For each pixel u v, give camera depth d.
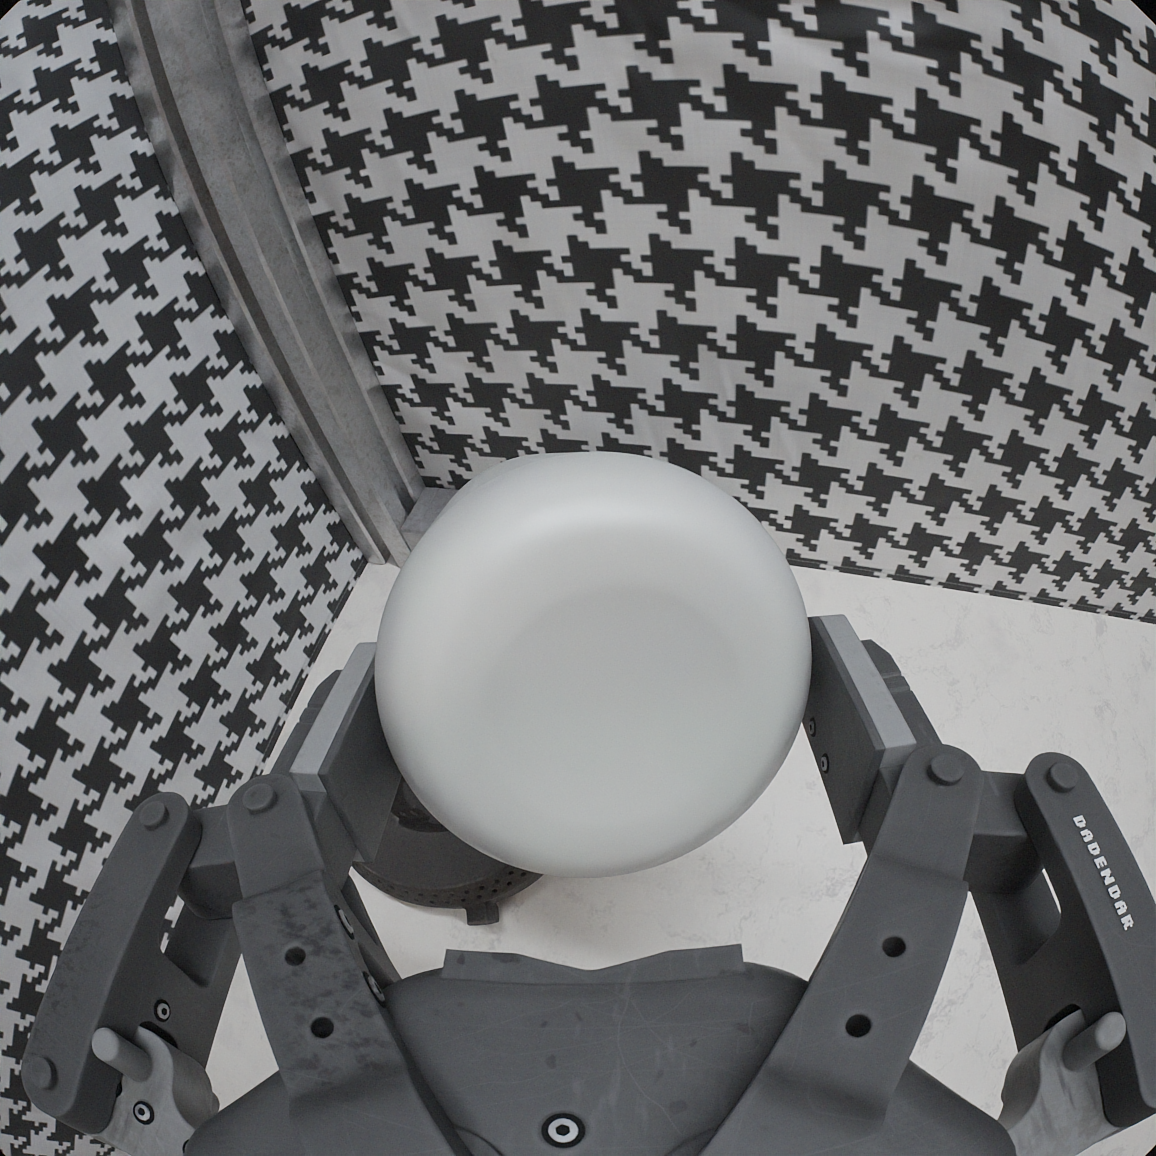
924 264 0.168
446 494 0.348
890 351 0.203
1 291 0.111
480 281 0.233
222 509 0.252
